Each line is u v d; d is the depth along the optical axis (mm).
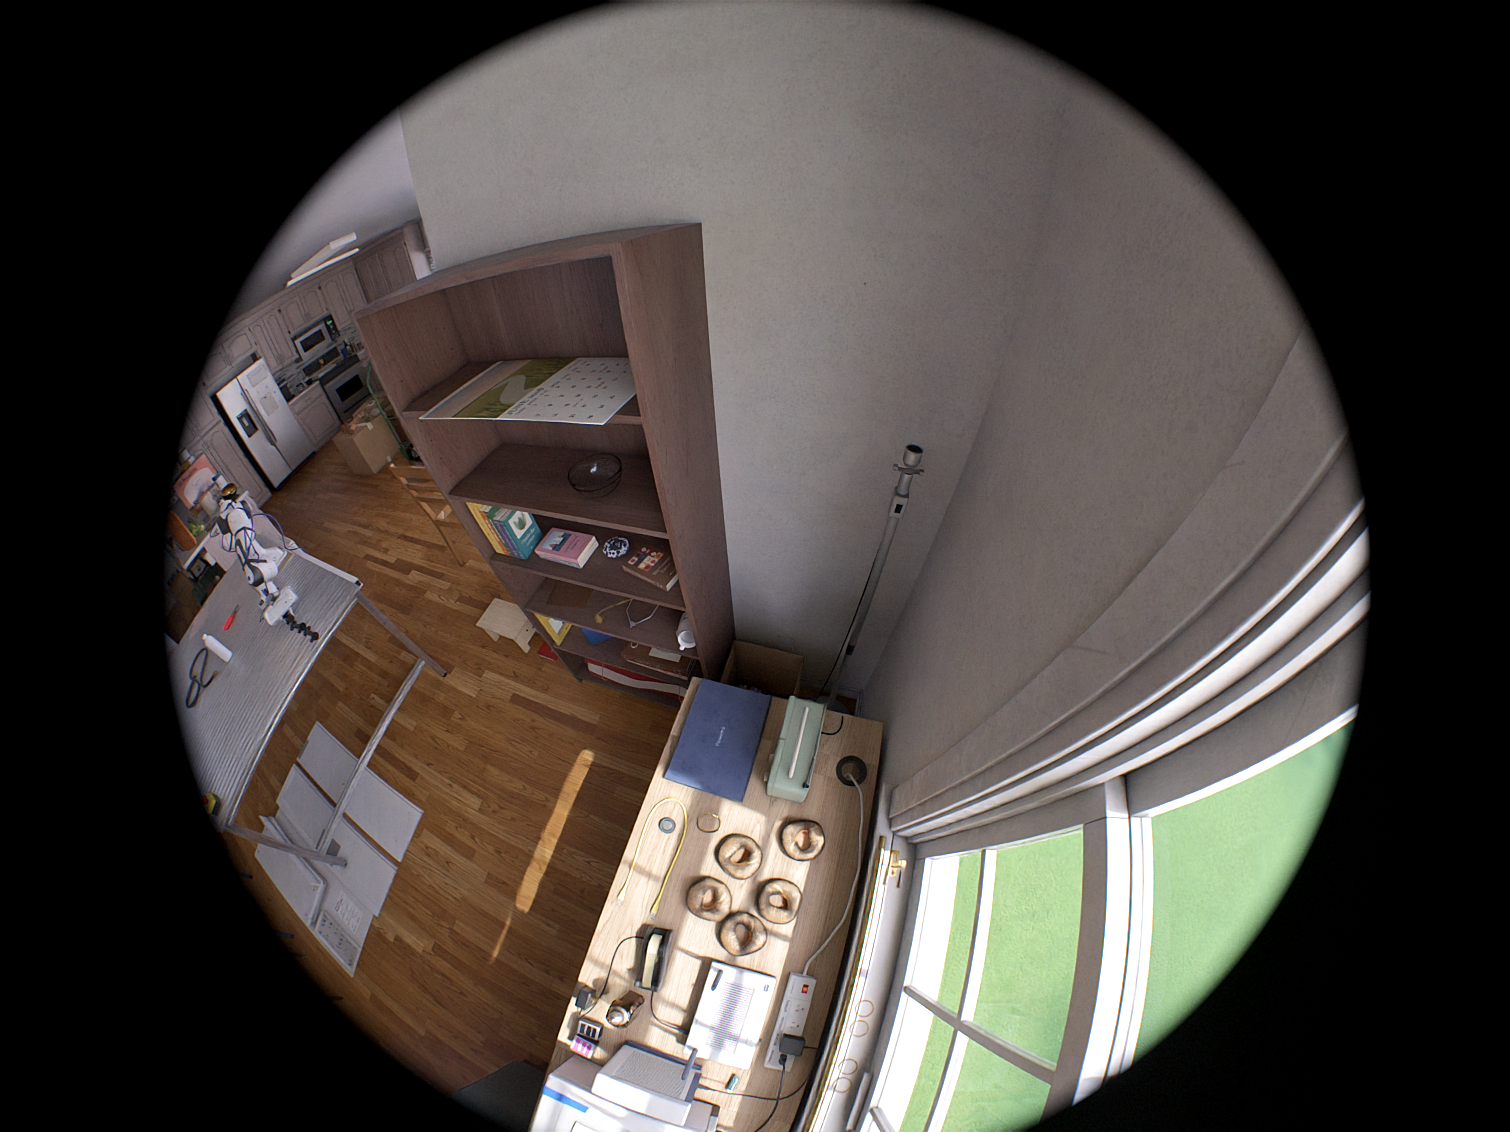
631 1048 572
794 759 896
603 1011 640
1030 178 421
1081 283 375
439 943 1129
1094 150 270
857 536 1173
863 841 922
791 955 752
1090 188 307
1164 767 262
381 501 3059
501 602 2101
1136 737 253
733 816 966
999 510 638
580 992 639
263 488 3222
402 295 531
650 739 1828
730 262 688
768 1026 641
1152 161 178
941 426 846
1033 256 524
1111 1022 164
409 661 2028
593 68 383
